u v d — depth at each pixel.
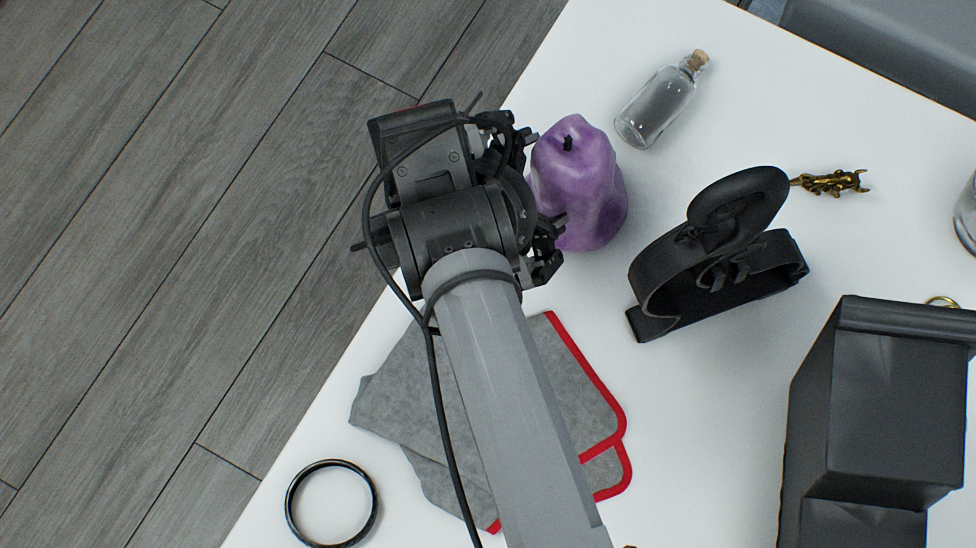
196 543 2.049
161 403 2.117
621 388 1.173
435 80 2.287
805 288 1.200
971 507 1.139
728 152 1.241
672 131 1.248
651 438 1.159
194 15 2.329
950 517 1.137
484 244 0.849
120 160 2.245
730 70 1.267
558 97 1.260
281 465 1.154
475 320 0.818
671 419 1.164
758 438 1.158
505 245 0.867
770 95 1.259
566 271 1.206
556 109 1.256
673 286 1.156
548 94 1.261
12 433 2.103
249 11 2.330
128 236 2.203
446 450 0.815
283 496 1.146
